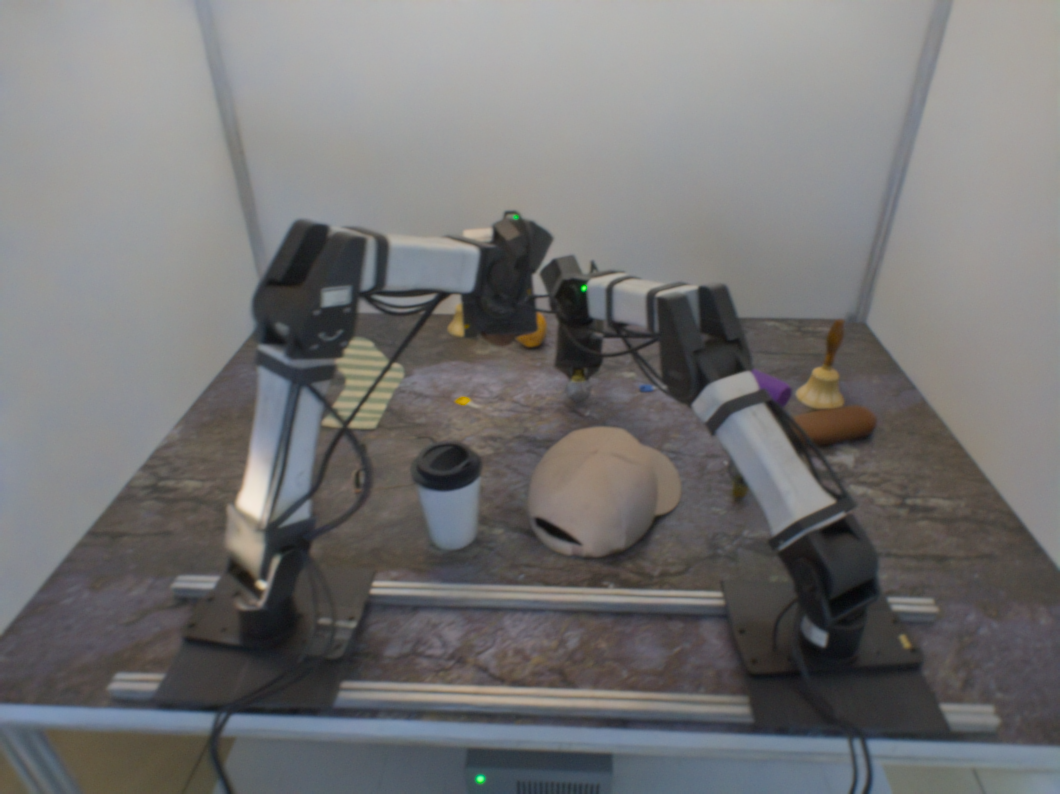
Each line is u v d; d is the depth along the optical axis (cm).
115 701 78.0
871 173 139.6
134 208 110.9
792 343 147.2
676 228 147.5
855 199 142.5
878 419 123.2
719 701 75.2
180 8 122.9
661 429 121.3
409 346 147.7
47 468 93.2
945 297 122.4
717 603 86.3
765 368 138.5
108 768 165.4
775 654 78.1
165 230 119.6
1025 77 102.1
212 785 161.8
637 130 137.5
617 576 92.9
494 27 129.1
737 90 132.8
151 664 82.1
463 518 94.3
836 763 141.2
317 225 71.0
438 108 137.1
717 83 132.3
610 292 95.8
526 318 103.7
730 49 129.2
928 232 128.6
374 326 155.7
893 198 140.5
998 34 108.7
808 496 75.8
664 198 144.3
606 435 99.0
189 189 127.0
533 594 87.8
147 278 114.7
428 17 128.8
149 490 108.7
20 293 88.0
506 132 138.9
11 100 86.0
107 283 104.7
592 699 75.8
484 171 143.2
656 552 96.5
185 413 126.9
